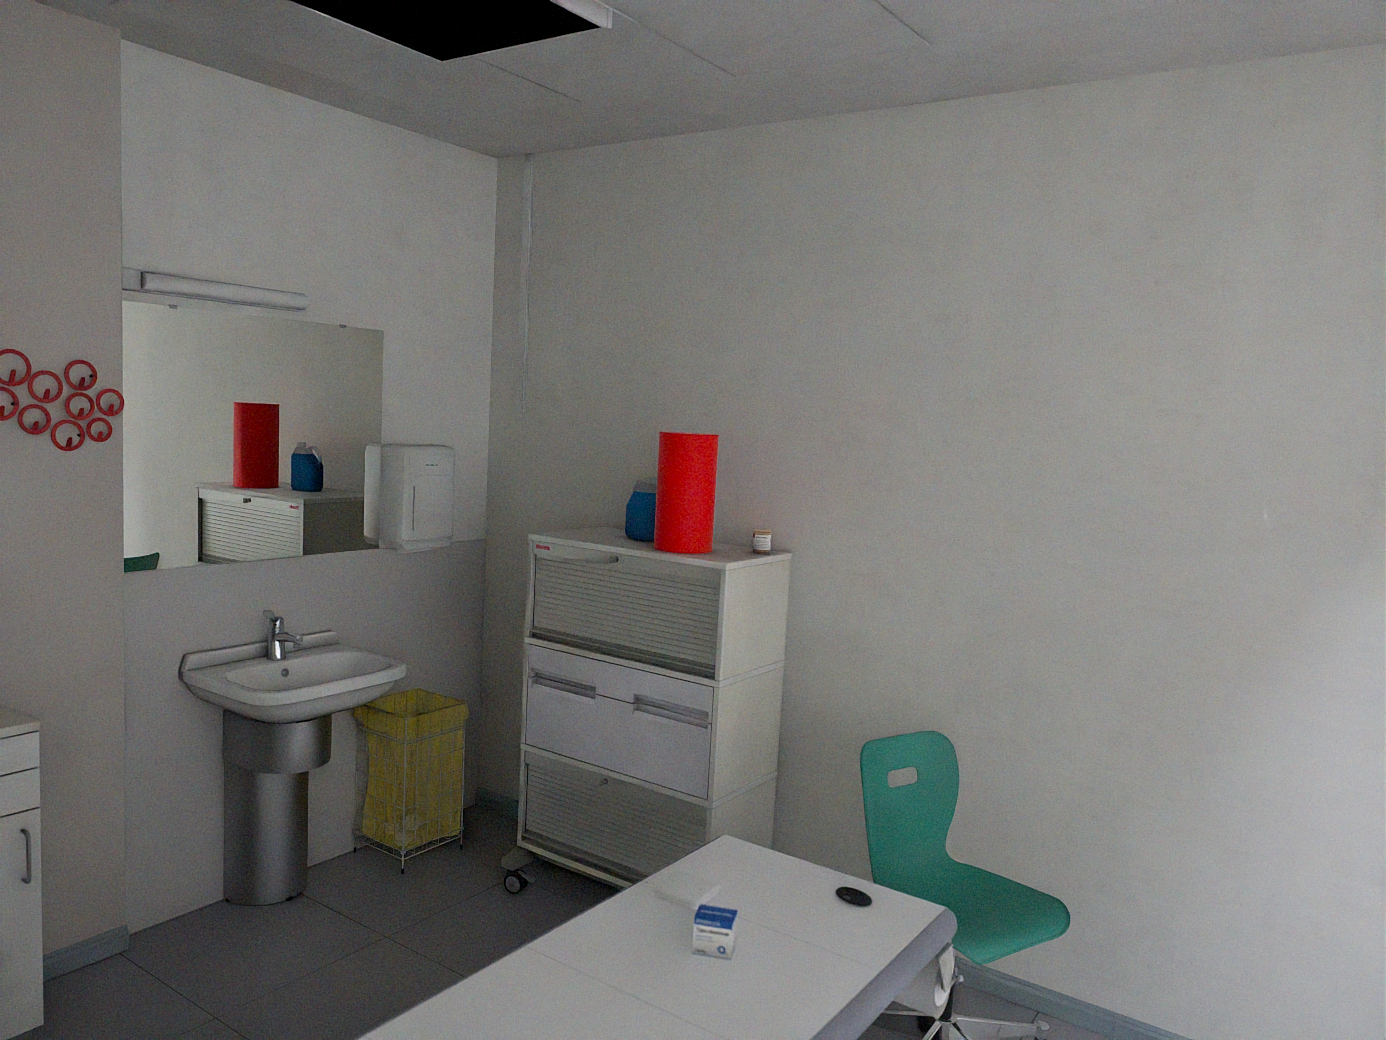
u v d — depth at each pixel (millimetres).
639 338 3898
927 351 3255
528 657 3724
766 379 3594
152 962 3168
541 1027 1775
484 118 3662
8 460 2825
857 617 3449
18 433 2838
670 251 3794
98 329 2979
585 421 4074
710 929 2028
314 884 3725
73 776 3056
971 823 3264
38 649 2939
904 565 3342
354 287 3763
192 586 3370
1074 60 2774
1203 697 2860
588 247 4013
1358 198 2589
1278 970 2794
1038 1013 3153
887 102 3227
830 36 2681
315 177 3586
